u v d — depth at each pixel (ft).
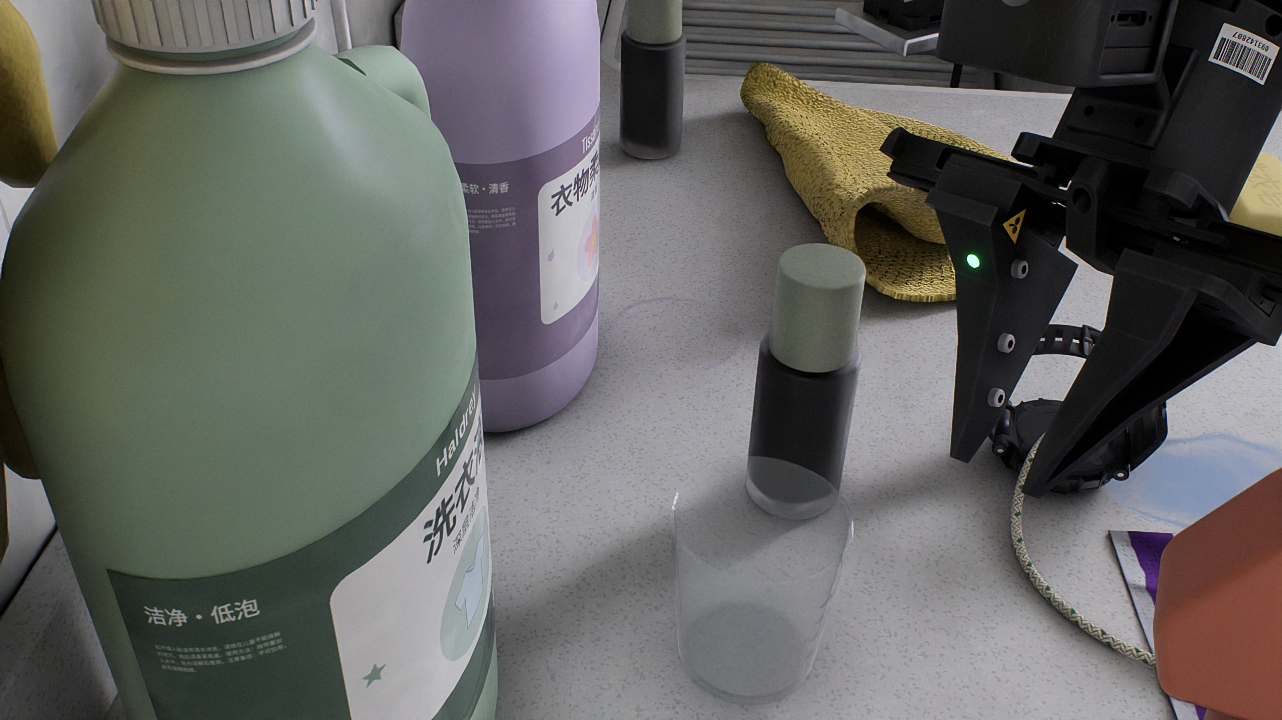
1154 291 1.072
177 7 0.759
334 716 0.981
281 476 0.822
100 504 0.803
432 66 1.428
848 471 1.713
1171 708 1.393
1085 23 0.926
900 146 1.375
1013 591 1.535
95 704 1.308
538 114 1.476
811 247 1.484
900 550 1.588
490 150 1.471
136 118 0.803
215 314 0.766
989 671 1.429
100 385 0.754
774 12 4.264
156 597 0.848
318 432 0.827
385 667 1.003
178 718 0.933
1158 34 1.000
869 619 1.489
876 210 2.340
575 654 1.430
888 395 1.860
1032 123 2.688
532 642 1.443
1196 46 1.107
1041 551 1.594
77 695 1.267
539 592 1.509
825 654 1.442
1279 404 1.872
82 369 0.755
